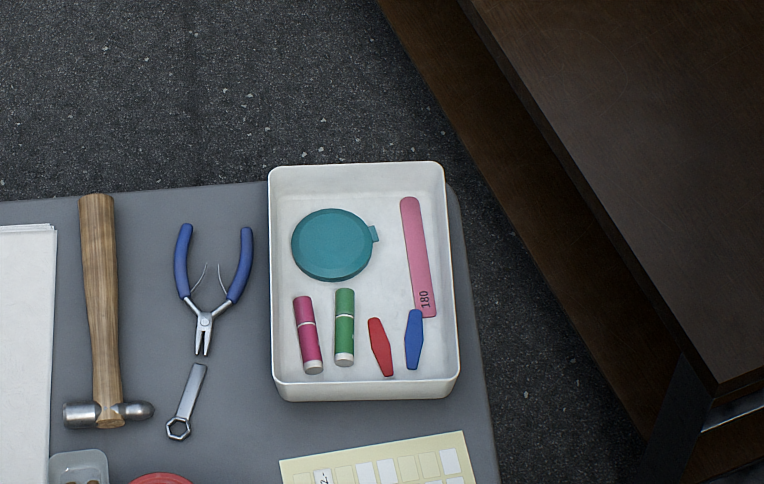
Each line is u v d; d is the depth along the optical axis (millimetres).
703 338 1744
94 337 1472
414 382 1397
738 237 1799
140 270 1523
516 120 2230
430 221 1519
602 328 2068
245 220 1539
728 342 1739
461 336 1462
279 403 1445
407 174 1515
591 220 2145
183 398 1452
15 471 1431
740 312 1755
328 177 1521
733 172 1839
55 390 1470
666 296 1772
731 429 1989
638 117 1885
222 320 1490
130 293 1512
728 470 1968
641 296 2085
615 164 1857
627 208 1828
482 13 1975
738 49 1919
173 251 1530
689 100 1890
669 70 1913
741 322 1749
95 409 1434
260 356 1469
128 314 1501
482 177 2199
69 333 1497
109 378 1450
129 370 1473
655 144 1866
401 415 1430
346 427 1429
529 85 1919
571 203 2160
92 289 1492
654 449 1963
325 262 1491
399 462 1408
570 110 1897
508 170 2192
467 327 1466
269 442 1428
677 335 1772
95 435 1445
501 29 1961
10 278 1526
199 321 1483
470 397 1433
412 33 2315
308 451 1421
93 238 1516
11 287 1522
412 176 1518
